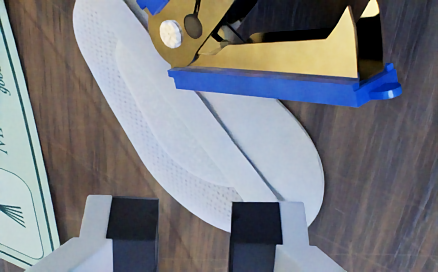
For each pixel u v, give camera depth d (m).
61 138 0.282
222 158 0.244
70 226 0.312
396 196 0.224
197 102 0.234
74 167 0.288
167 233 0.285
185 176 0.261
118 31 0.233
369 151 0.220
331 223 0.243
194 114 0.238
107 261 0.187
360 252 0.245
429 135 0.206
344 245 0.246
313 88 0.180
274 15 0.208
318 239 0.250
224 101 0.230
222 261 0.280
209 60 0.202
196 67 0.206
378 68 0.180
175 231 0.282
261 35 0.199
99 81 0.254
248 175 0.242
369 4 0.175
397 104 0.206
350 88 0.174
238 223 0.191
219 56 0.199
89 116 0.267
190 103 0.236
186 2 0.199
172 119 0.245
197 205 0.266
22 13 0.253
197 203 0.266
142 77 0.241
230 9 0.203
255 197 0.247
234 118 0.232
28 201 0.313
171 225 0.282
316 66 0.180
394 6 0.189
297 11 0.203
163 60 0.230
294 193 0.239
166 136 0.252
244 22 0.214
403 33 0.192
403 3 0.187
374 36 0.177
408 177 0.218
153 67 0.235
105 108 0.261
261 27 0.212
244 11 0.202
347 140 0.221
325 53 0.177
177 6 0.201
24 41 0.260
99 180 0.286
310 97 0.182
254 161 0.239
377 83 0.177
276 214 0.194
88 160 0.282
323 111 0.219
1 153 0.304
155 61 0.233
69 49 0.253
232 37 0.219
